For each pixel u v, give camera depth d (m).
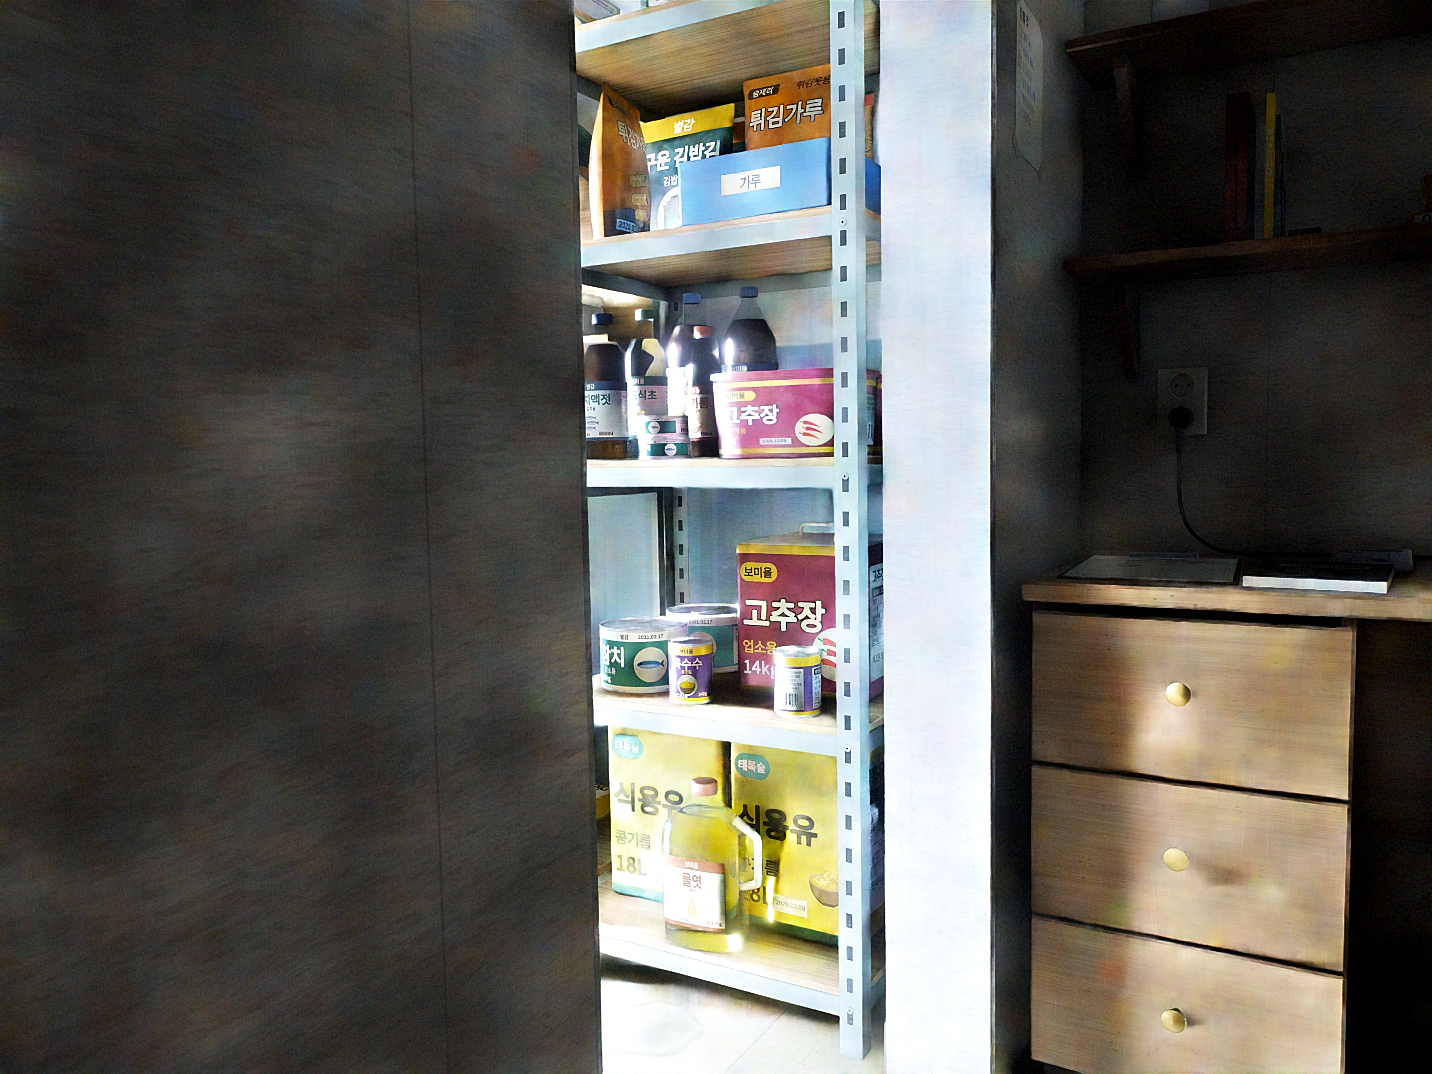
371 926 0.516
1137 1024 1.428
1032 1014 1.499
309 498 0.479
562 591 0.637
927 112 1.428
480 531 0.575
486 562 0.580
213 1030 0.444
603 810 2.236
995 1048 1.493
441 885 0.556
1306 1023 1.326
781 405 1.654
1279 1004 1.340
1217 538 1.792
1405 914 1.697
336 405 0.491
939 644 1.474
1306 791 1.307
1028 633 1.601
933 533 1.467
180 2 0.421
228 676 0.446
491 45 0.574
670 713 1.746
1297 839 1.316
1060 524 1.768
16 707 0.375
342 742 0.498
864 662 1.587
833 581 1.738
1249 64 1.718
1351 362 1.678
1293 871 1.321
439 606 0.550
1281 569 1.415
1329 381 1.695
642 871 1.955
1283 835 1.324
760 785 1.809
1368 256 1.590
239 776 0.452
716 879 1.733
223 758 0.445
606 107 1.746
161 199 0.416
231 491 0.445
